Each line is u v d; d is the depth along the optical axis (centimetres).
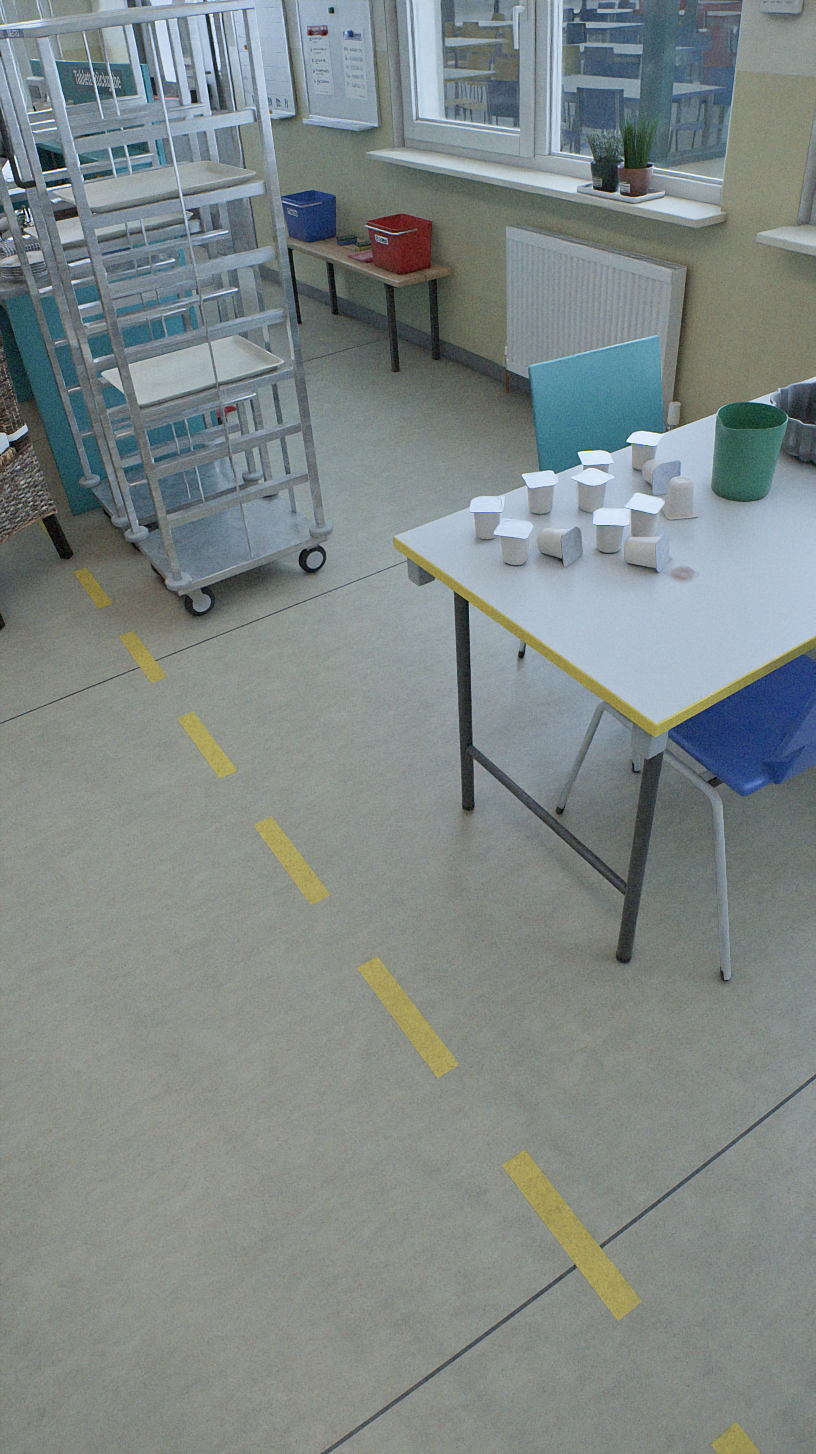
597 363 222.0
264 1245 151.0
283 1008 185.4
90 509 358.5
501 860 210.5
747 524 171.3
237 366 269.9
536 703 251.3
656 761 150.3
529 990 184.4
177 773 240.5
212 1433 130.8
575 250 339.1
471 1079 170.9
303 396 269.6
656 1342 135.8
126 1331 142.1
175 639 287.1
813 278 273.2
